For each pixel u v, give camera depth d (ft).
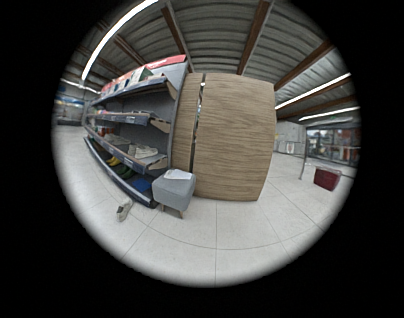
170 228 1.070
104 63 3.793
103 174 1.652
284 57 3.780
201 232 1.113
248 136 2.418
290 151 4.680
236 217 1.597
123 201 1.148
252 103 2.429
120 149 1.742
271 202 1.963
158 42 4.315
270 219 1.242
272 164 6.774
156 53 5.651
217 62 7.509
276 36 2.494
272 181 3.551
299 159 8.220
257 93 2.410
